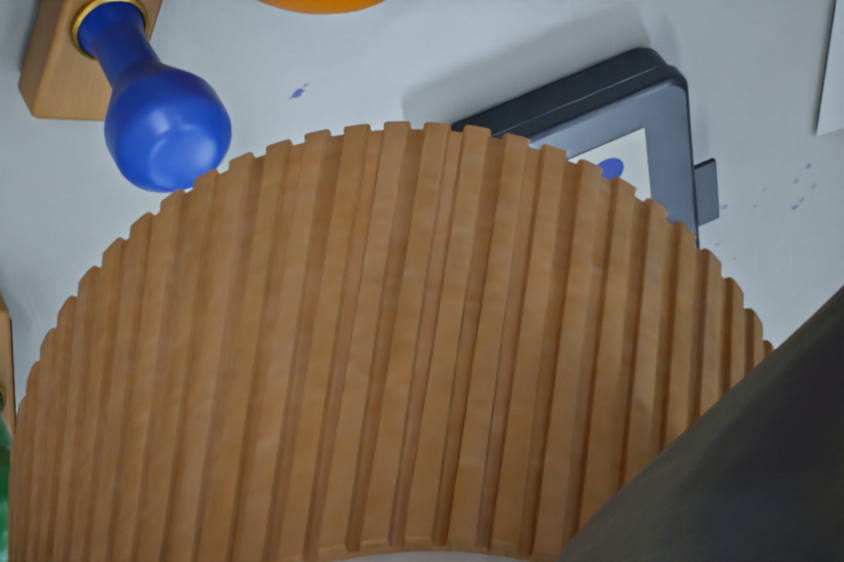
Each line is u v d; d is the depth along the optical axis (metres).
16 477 0.276
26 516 0.259
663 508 0.053
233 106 0.578
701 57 0.637
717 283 0.280
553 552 0.199
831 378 0.053
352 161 0.272
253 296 0.247
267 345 0.238
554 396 0.225
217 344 0.241
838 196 0.702
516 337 0.236
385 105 0.599
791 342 0.055
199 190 0.280
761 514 0.051
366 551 0.198
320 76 0.583
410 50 0.590
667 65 0.614
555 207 0.267
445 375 0.224
